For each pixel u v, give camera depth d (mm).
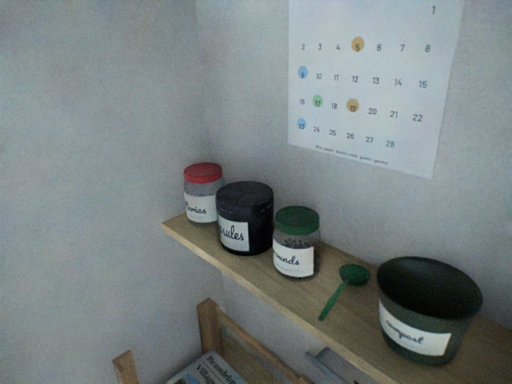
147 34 731
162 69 771
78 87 672
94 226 767
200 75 838
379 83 533
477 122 460
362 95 558
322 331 525
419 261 517
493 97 439
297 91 647
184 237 767
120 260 832
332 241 705
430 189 532
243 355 1064
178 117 829
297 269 605
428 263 513
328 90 599
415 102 504
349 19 536
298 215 609
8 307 697
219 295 1096
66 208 718
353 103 573
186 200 787
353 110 577
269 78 692
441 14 448
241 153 827
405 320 443
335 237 696
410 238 580
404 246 593
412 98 505
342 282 580
